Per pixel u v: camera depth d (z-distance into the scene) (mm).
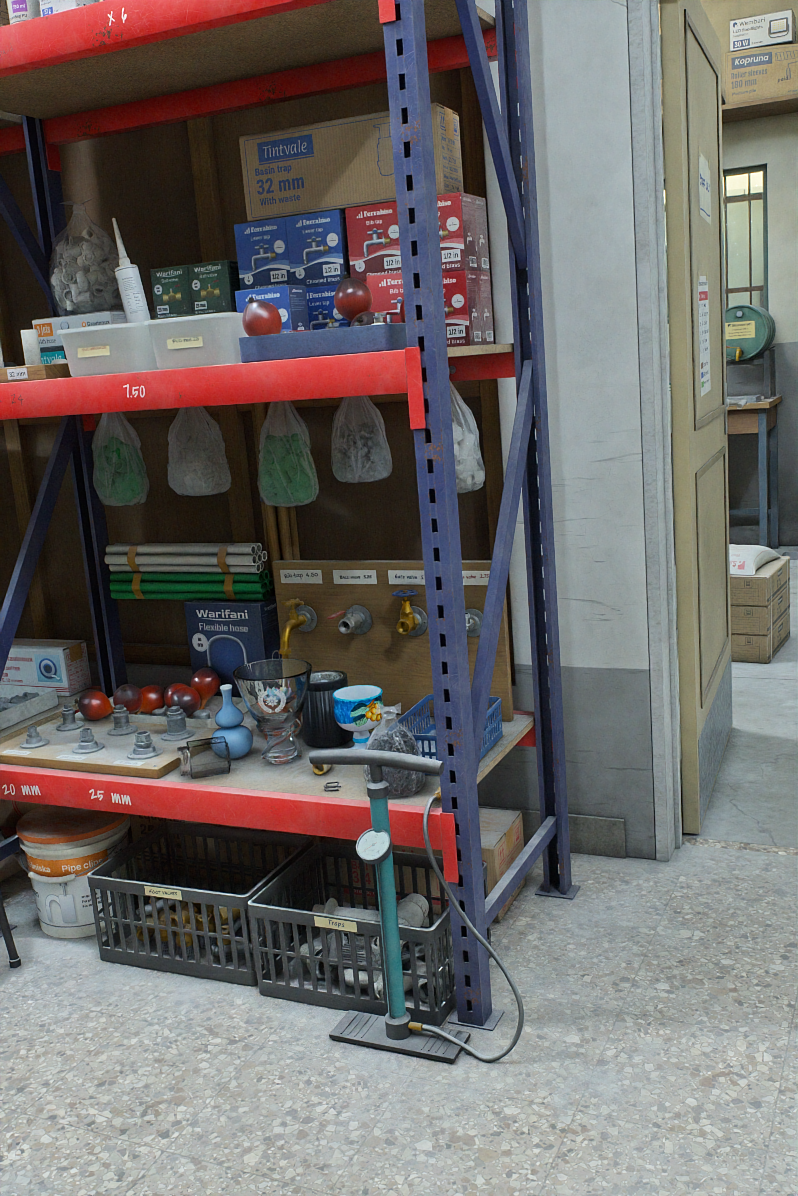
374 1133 1842
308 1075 2007
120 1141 1872
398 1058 2035
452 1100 1909
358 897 2621
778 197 6163
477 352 2173
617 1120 1827
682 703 2775
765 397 6082
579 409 2560
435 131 2197
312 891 2472
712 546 3067
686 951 2313
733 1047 1990
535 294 2314
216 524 3100
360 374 1908
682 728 2789
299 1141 1837
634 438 2524
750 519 6601
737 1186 1666
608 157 2414
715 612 3141
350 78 2377
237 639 2743
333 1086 1971
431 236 1825
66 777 2390
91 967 2438
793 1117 1802
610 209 2436
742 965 2246
